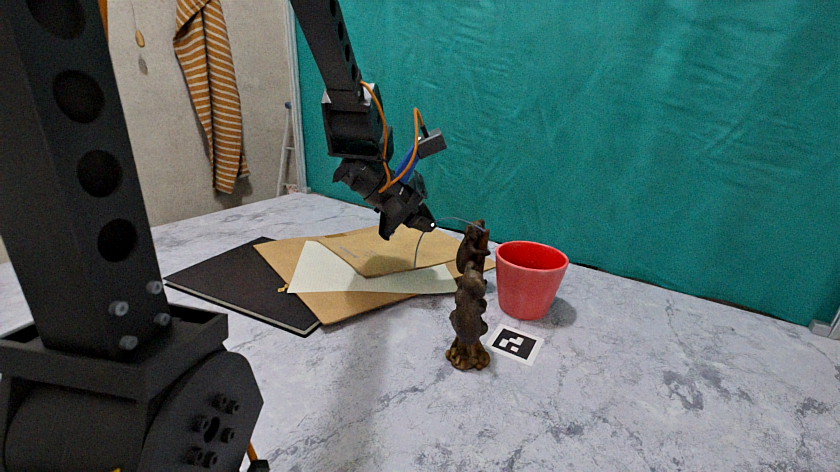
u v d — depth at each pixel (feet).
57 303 0.466
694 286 2.149
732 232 1.998
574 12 2.100
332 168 3.535
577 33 2.127
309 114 3.515
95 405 0.509
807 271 1.869
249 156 5.626
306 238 2.570
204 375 0.560
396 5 2.685
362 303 1.829
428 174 2.993
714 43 1.814
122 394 0.475
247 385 0.684
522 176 2.535
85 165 0.502
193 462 0.536
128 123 4.270
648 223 2.206
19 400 0.515
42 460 0.494
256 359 1.503
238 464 0.679
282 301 1.819
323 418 1.255
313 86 3.384
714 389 1.468
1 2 0.342
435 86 2.727
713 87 1.868
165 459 0.496
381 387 1.396
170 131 4.650
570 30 2.138
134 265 0.510
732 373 1.560
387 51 2.818
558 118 2.321
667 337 1.774
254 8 5.137
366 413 1.282
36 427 0.501
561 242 2.529
